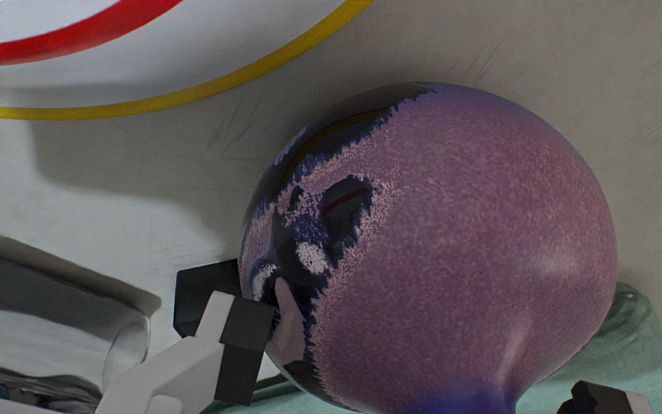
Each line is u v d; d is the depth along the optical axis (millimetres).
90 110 171
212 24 132
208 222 223
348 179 139
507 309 139
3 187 201
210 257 238
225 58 157
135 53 131
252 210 161
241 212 220
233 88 181
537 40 178
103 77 146
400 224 133
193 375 127
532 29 175
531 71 186
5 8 104
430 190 134
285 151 160
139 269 239
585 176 150
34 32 108
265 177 162
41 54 114
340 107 160
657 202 238
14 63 117
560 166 144
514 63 184
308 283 141
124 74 148
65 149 192
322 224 139
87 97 164
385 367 144
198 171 204
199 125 190
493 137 141
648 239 255
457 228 132
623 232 250
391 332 140
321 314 143
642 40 182
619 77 191
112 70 141
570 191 142
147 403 114
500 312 139
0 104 166
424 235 132
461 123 143
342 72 180
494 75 186
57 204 209
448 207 132
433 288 135
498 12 170
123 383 116
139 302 255
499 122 145
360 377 150
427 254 132
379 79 183
